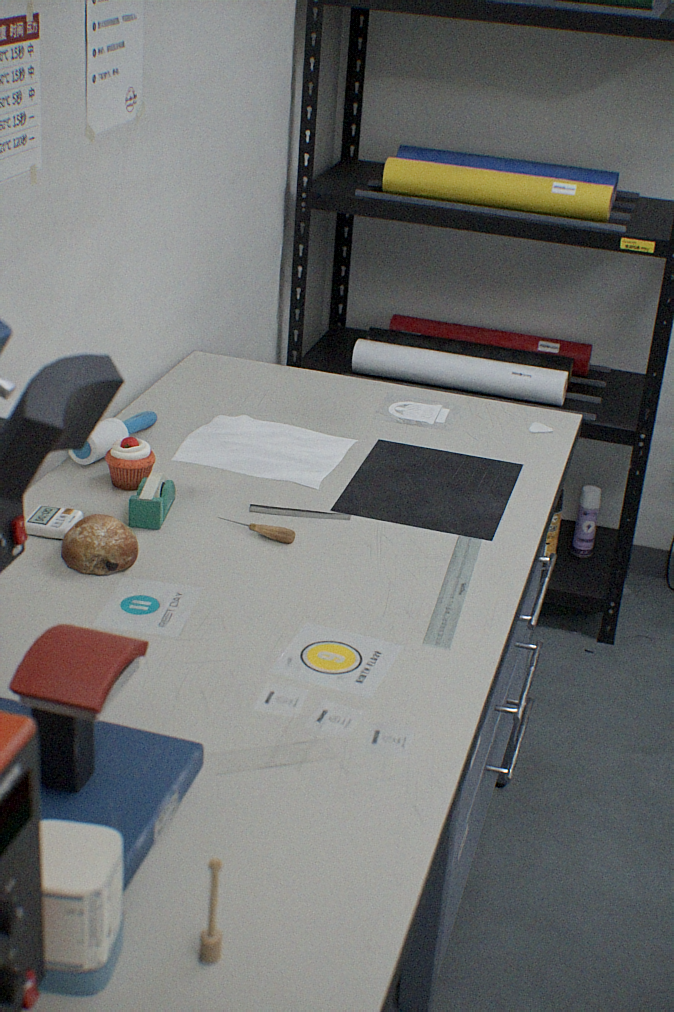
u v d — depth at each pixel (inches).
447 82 129.80
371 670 65.82
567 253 133.24
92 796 53.40
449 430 93.52
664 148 126.87
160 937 49.06
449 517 81.32
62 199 80.23
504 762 108.64
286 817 55.54
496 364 125.88
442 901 73.90
